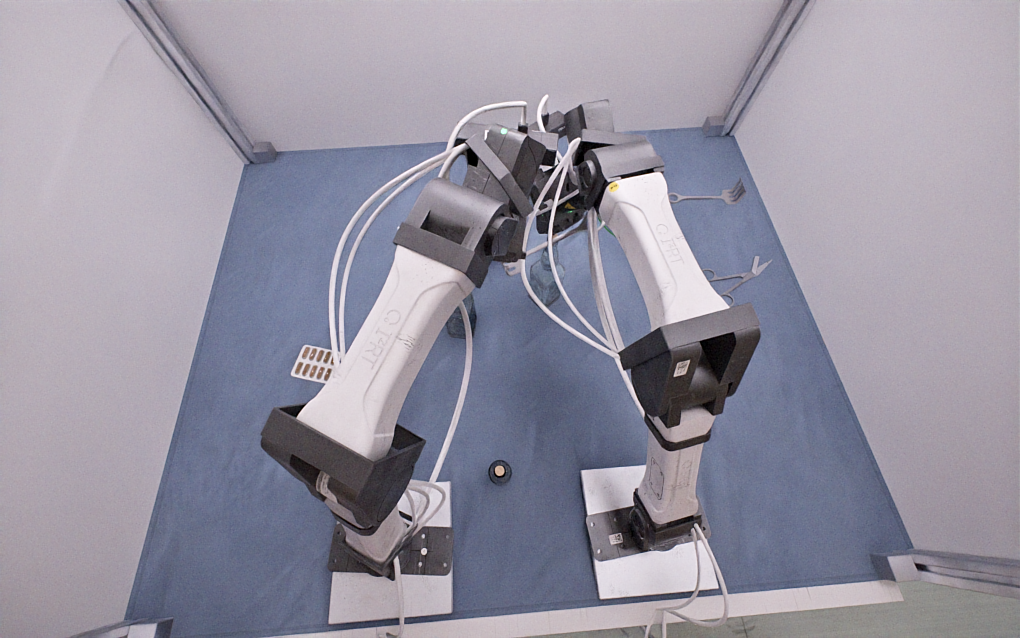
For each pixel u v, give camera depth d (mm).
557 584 661
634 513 592
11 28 546
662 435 463
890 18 658
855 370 769
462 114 1011
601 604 649
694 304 381
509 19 821
